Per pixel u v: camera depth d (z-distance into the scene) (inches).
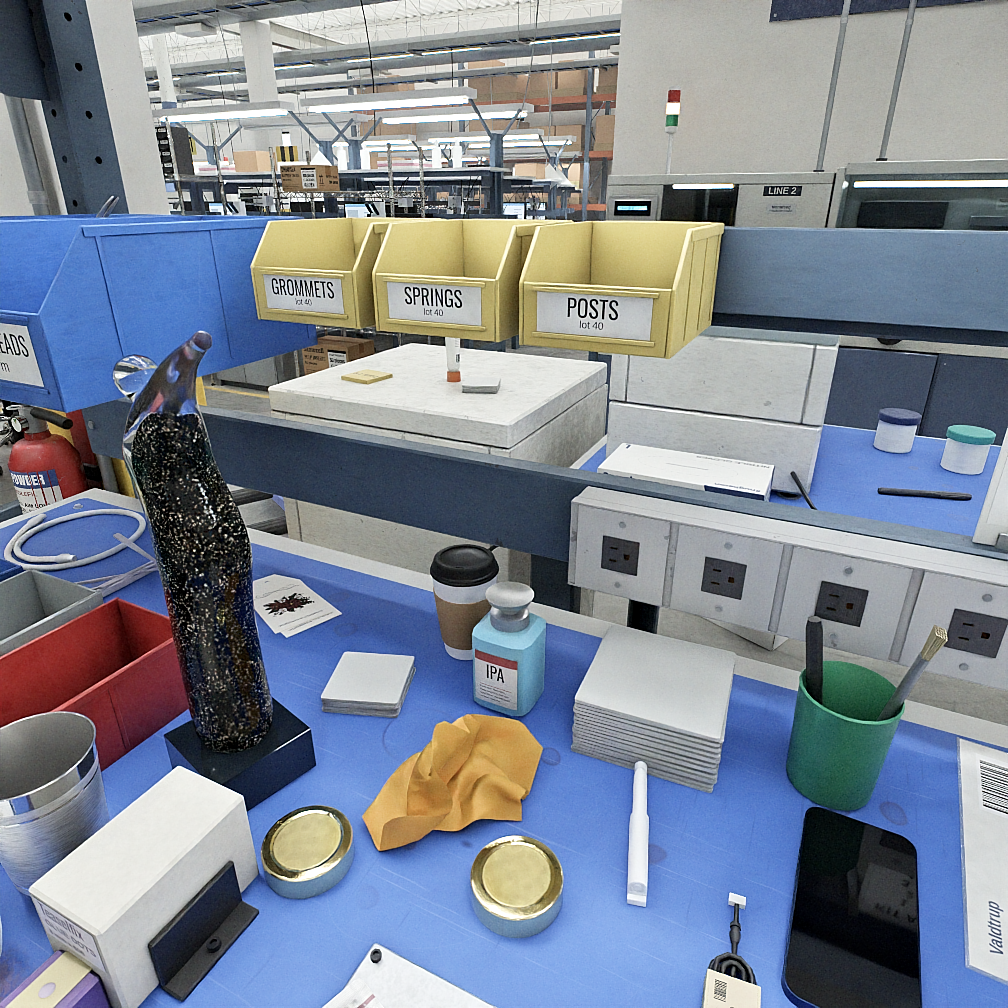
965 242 17.76
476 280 18.32
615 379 45.35
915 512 41.78
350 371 59.26
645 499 24.69
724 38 131.83
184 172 185.03
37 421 45.56
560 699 24.56
